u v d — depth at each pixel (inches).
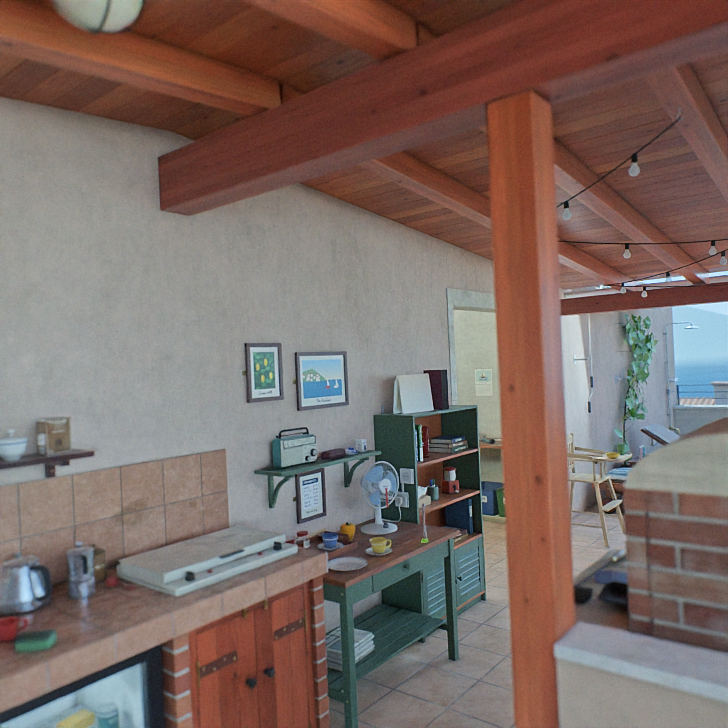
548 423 67.21
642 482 67.12
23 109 92.37
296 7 64.11
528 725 69.28
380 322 158.47
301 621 100.12
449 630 138.21
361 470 150.41
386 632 135.50
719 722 57.10
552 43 65.05
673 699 59.49
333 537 126.87
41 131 94.29
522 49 67.12
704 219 161.00
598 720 64.02
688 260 197.31
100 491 99.05
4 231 89.70
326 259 143.38
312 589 102.06
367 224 155.78
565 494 70.19
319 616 102.48
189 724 82.53
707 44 59.05
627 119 106.02
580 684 65.09
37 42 66.46
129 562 93.51
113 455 101.34
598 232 173.54
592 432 276.37
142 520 104.53
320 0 64.78
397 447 150.31
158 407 108.08
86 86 89.40
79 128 98.92
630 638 66.67
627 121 106.76
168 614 79.54
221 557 94.34
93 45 71.35
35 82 86.38
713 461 62.83
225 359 119.75
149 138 108.65
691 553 64.29
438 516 175.57
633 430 324.31
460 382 284.01
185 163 104.73
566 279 236.41
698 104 92.47
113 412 101.62
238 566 93.93
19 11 65.14
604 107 101.87
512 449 69.56
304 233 138.03
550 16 65.10
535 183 67.07
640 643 65.42
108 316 101.55
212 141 100.14
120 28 63.59
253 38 79.97
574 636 67.76
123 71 74.93
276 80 93.79
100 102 95.65
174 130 111.74
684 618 64.85
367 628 138.79
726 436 62.05
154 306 108.20
